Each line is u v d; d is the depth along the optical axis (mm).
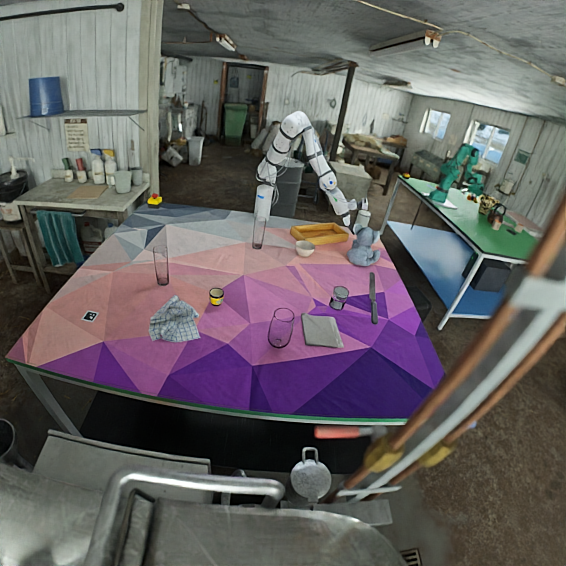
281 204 3859
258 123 7356
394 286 1393
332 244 1652
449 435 303
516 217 3264
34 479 340
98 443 538
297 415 790
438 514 1229
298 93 7111
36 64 1577
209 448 1260
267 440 1338
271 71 6775
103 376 782
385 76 4735
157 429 1289
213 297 1075
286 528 366
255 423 1408
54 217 1724
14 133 1848
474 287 2771
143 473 368
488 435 1648
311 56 4162
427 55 2142
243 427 1380
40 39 1480
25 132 1862
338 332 1078
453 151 5371
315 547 343
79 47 1557
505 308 178
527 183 3501
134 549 302
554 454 1493
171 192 4286
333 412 807
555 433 1637
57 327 888
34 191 1824
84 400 1533
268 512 388
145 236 1453
